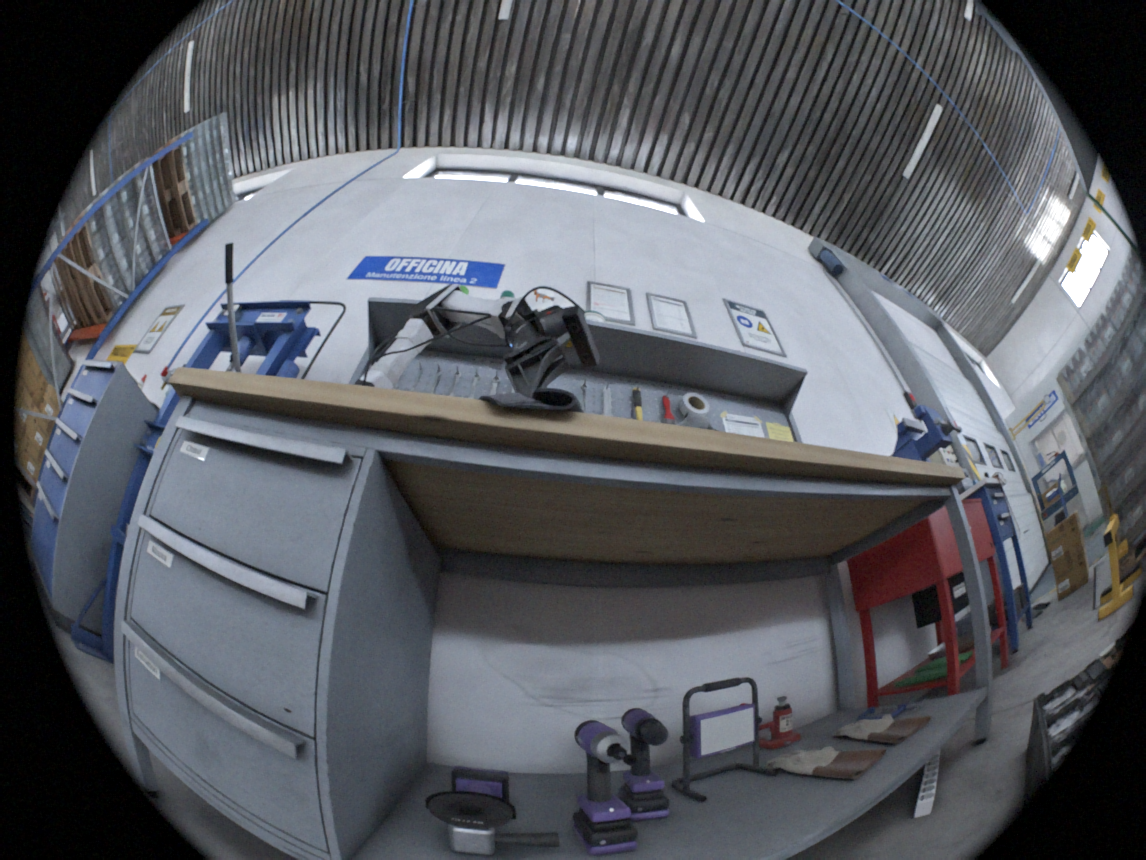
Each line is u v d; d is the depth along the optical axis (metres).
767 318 2.188
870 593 1.019
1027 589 0.756
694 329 1.885
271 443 0.370
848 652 0.943
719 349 1.397
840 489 0.587
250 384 0.397
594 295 1.873
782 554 1.067
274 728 0.190
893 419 1.975
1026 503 1.867
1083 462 1.473
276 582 0.282
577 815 0.363
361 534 0.399
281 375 0.895
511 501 0.657
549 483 0.593
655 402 1.478
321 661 0.272
